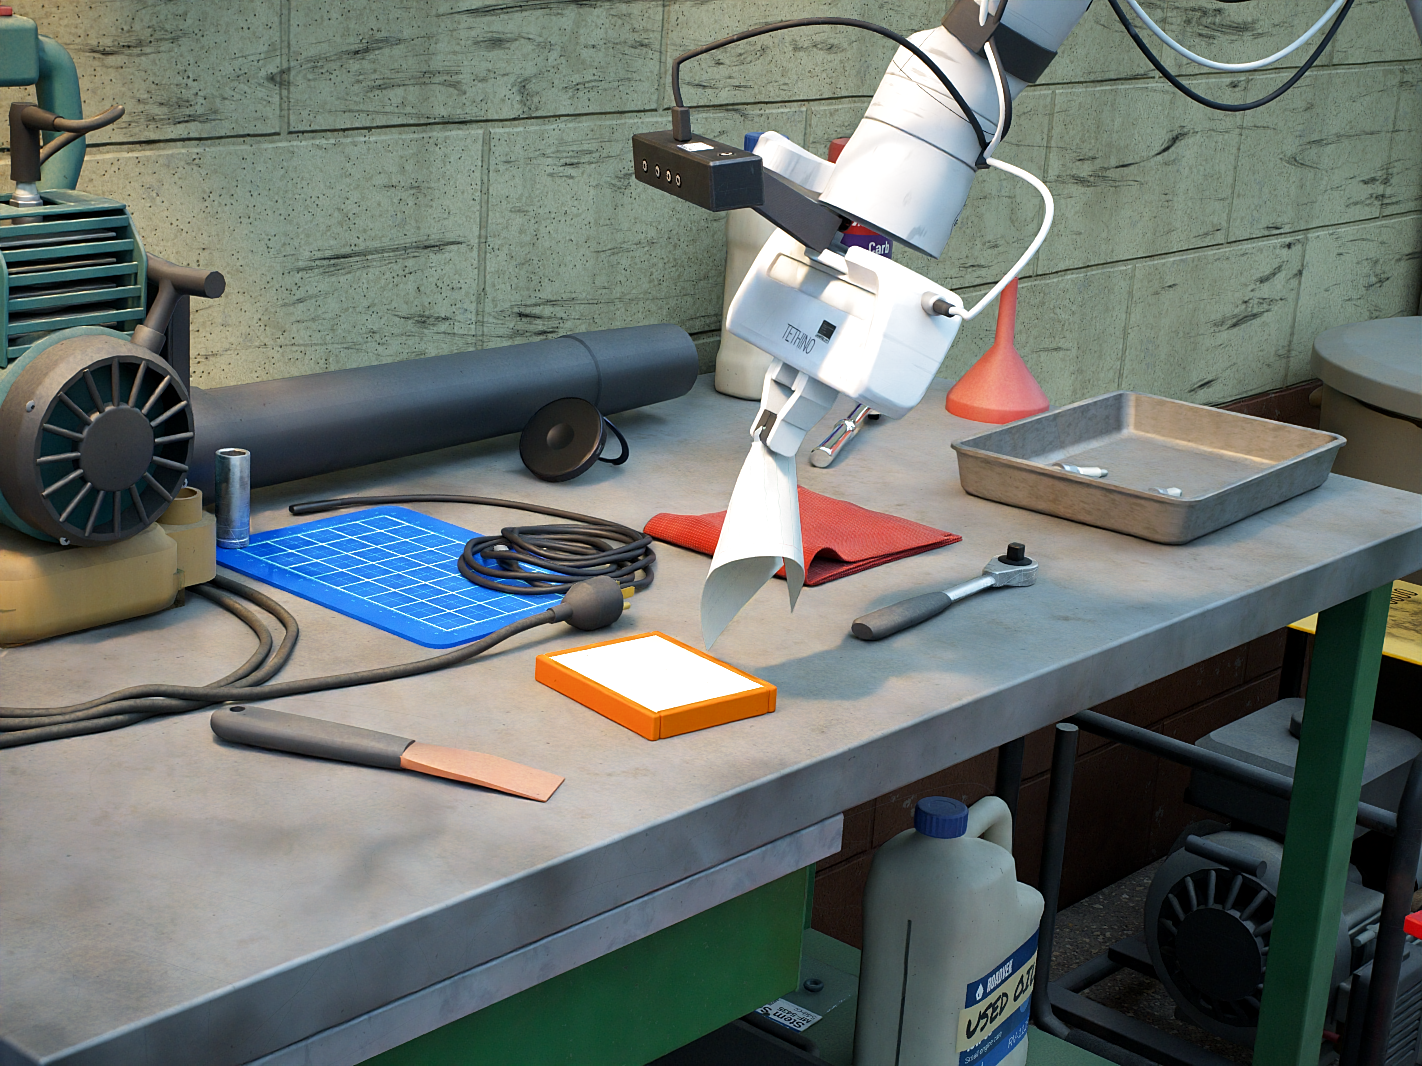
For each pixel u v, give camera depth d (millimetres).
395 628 1413
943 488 1810
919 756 1344
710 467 1824
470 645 1371
